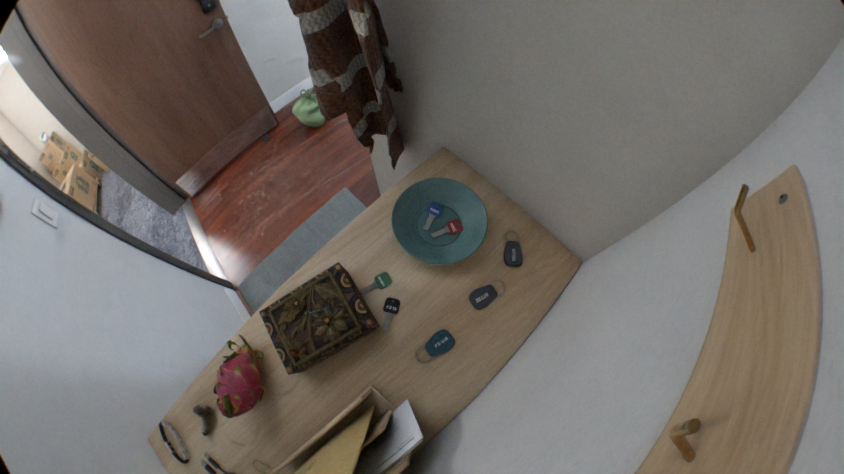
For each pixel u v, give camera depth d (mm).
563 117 269
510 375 317
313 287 346
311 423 327
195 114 1169
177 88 949
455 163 484
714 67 101
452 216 438
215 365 345
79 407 136
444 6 253
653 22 118
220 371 277
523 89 281
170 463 253
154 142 1033
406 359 368
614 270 275
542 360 271
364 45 283
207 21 801
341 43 332
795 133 50
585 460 100
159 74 792
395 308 392
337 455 187
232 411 250
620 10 132
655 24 118
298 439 316
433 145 525
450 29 279
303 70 1735
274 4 1127
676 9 94
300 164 1649
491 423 240
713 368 59
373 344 374
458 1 235
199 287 993
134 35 503
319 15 261
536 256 426
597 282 300
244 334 368
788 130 58
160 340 536
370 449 276
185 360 592
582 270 397
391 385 355
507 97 308
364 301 386
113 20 331
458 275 413
